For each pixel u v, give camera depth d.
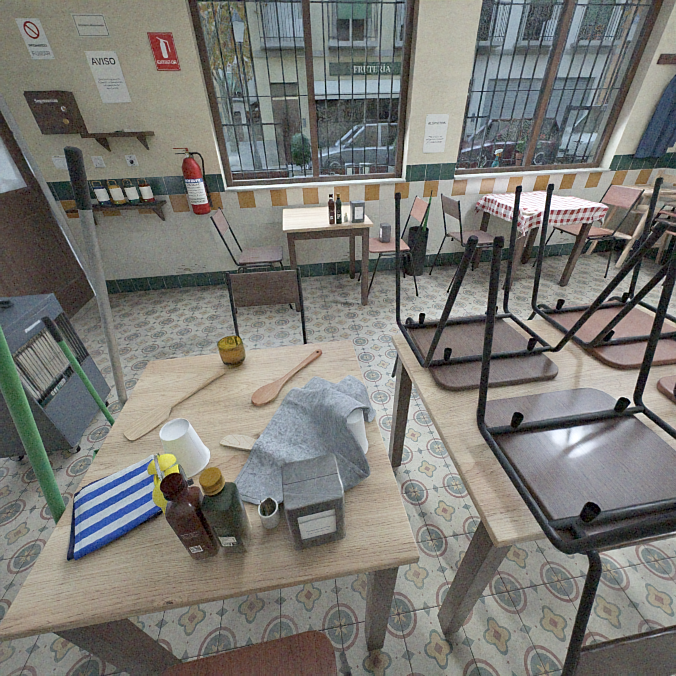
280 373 0.991
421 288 3.130
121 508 0.641
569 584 1.121
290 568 0.555
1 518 1.367
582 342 1.023
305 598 1.108
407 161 2.945
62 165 2.556
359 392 0.811
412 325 1.138
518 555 1.200
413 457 1.561
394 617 1.059
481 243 2.843
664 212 2.981
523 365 0.962
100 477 0.710
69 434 1.540
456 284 0.694
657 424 0.757
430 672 0.951
